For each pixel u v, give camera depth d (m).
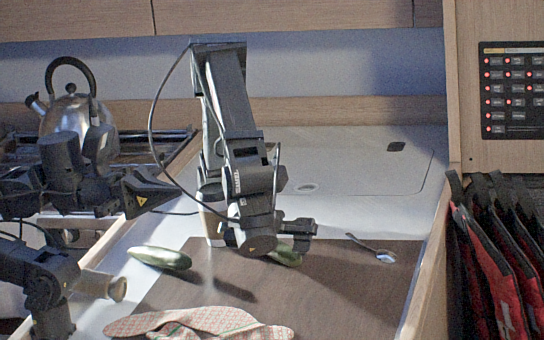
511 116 2.215
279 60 2.700
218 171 2.035
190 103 2.688
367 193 2.197
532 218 1.911
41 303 1.684
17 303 2.352
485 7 2.150
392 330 1.659
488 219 1.937
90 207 1.599
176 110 2.704
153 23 2.557
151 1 2.543
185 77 2.778
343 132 2.564
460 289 2.282
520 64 2.167
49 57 2.851
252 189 1.685
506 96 2.202
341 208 2.137
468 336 2.344
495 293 1.889
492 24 2.159
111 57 2.807
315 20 2.457
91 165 1.630
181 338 1.675
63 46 2.829
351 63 2.658
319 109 2.612
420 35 2.592
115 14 2.569
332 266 1.889
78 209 1.612
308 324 1.702
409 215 2.074
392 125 2.579
